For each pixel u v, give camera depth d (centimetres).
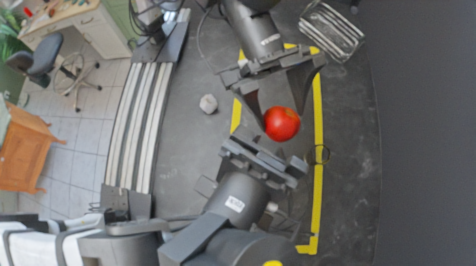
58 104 159.3
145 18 48.7
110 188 52.7
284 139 31.6
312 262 54.5
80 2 96.7
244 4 20.5
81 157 147.4
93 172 144.9
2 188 76.3
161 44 65.6
